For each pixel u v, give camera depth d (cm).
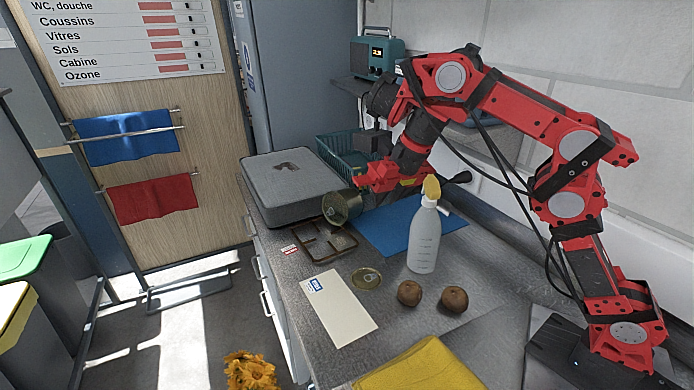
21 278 131.5
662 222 59.0
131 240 180.4
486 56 84.3
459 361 59.0
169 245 191.5
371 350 63.5
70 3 126.6
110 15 133.1
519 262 84.2
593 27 61.4
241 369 135.2
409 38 110.4
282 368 153.5
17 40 125.0
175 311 184.1
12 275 130.5
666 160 56.4
